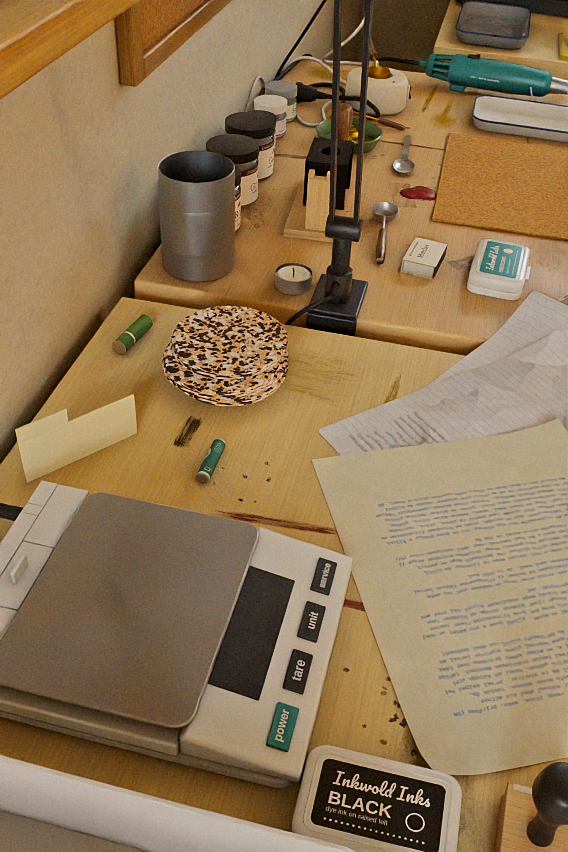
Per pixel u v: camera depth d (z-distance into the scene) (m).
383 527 0.644
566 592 0.603
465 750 0.510
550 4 1.589
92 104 0.765
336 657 0.558
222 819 0.407
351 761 0.485
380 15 2.123
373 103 1.242
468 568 0.617
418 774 0.480
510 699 0.539
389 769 0.482
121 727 0.488
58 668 0.502
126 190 0.881
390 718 0.526
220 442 0.693
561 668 0.557
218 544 0.579
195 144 1.070
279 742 0.484
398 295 0.890
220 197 0.839
